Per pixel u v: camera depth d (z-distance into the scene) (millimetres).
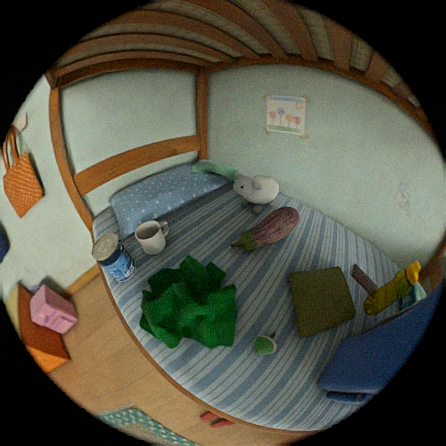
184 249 398
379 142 225
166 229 403
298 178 637
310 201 651
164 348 187
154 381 272
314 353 160
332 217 593
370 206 397
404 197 205
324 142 441
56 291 352
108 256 231
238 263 369
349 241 425
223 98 618
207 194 643
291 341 199
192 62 371
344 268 331
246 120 635
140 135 580
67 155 293
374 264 315
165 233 403
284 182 707
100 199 563
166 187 515
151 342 193
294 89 366
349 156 385
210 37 154
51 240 329
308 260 370
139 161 612
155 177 608
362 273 294
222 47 241
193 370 157
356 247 397
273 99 465
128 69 252
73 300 456
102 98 277
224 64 414
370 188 365
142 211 418
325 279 281
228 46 222
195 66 447
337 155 428
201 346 202
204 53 283
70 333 262
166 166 836
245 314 262
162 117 613
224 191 670
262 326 237
